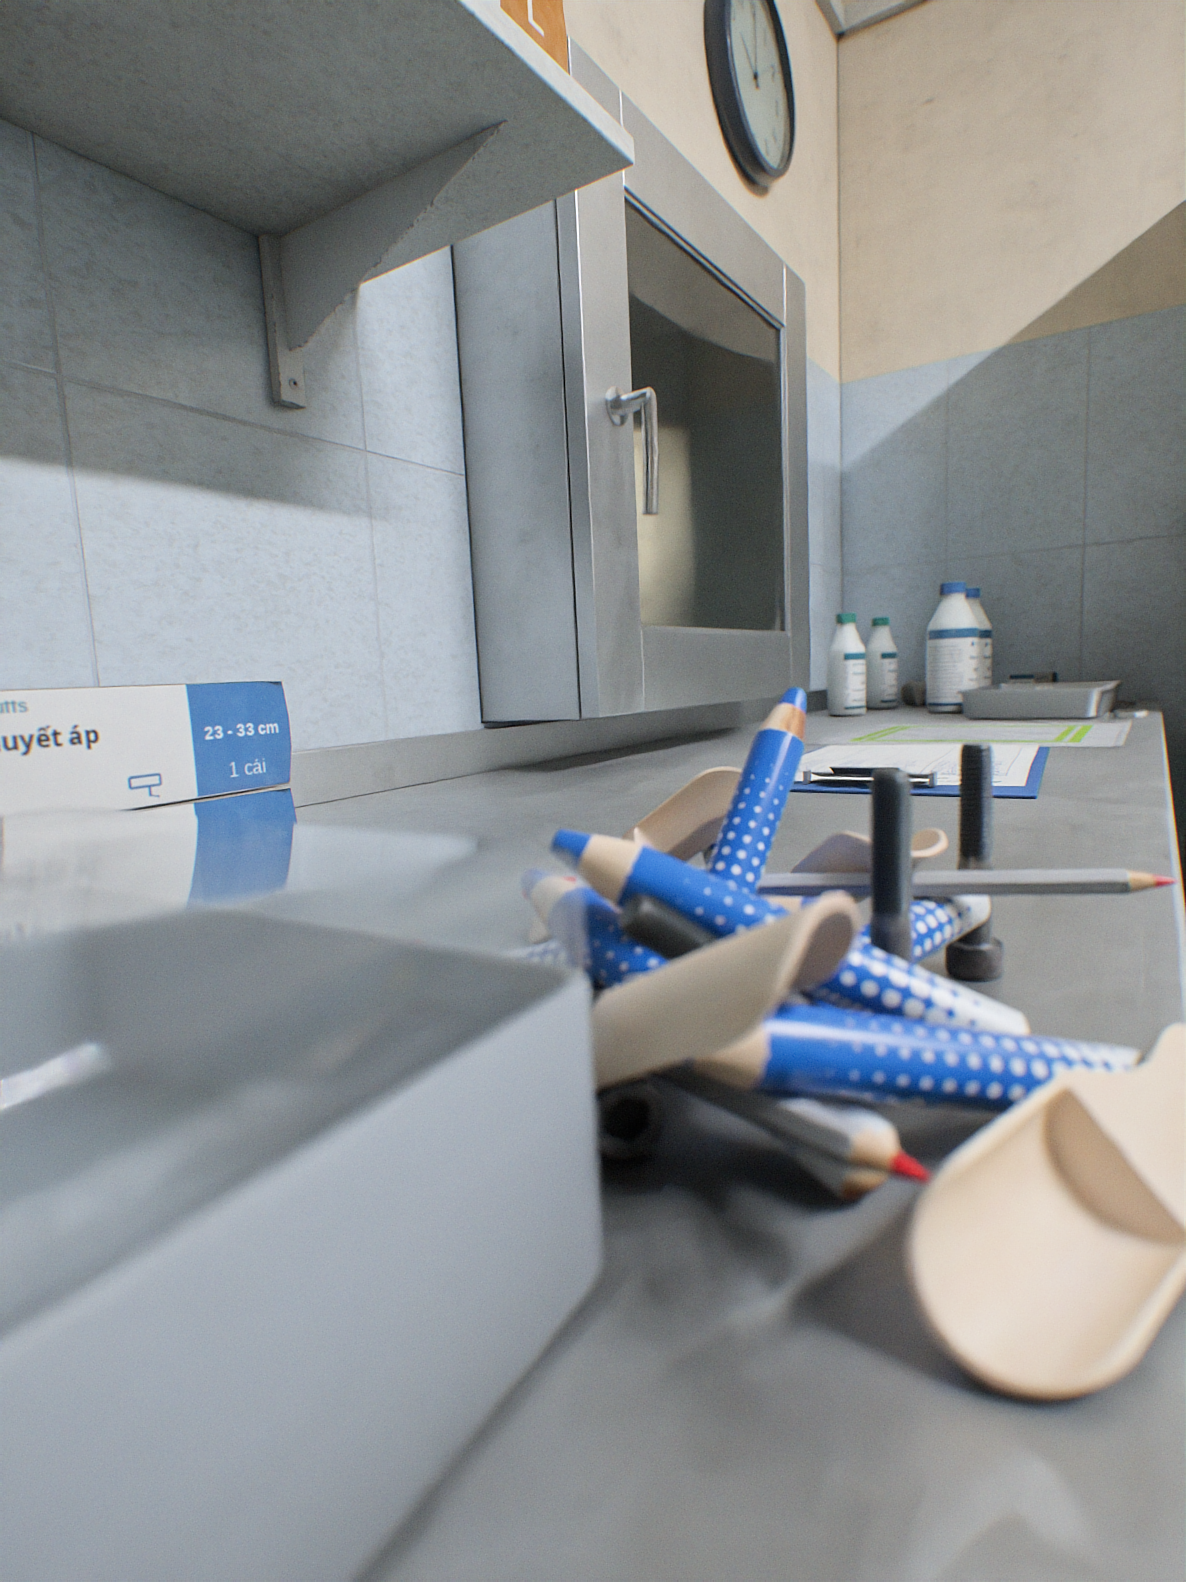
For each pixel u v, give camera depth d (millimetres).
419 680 803
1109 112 1505
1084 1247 130
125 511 569
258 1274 75
